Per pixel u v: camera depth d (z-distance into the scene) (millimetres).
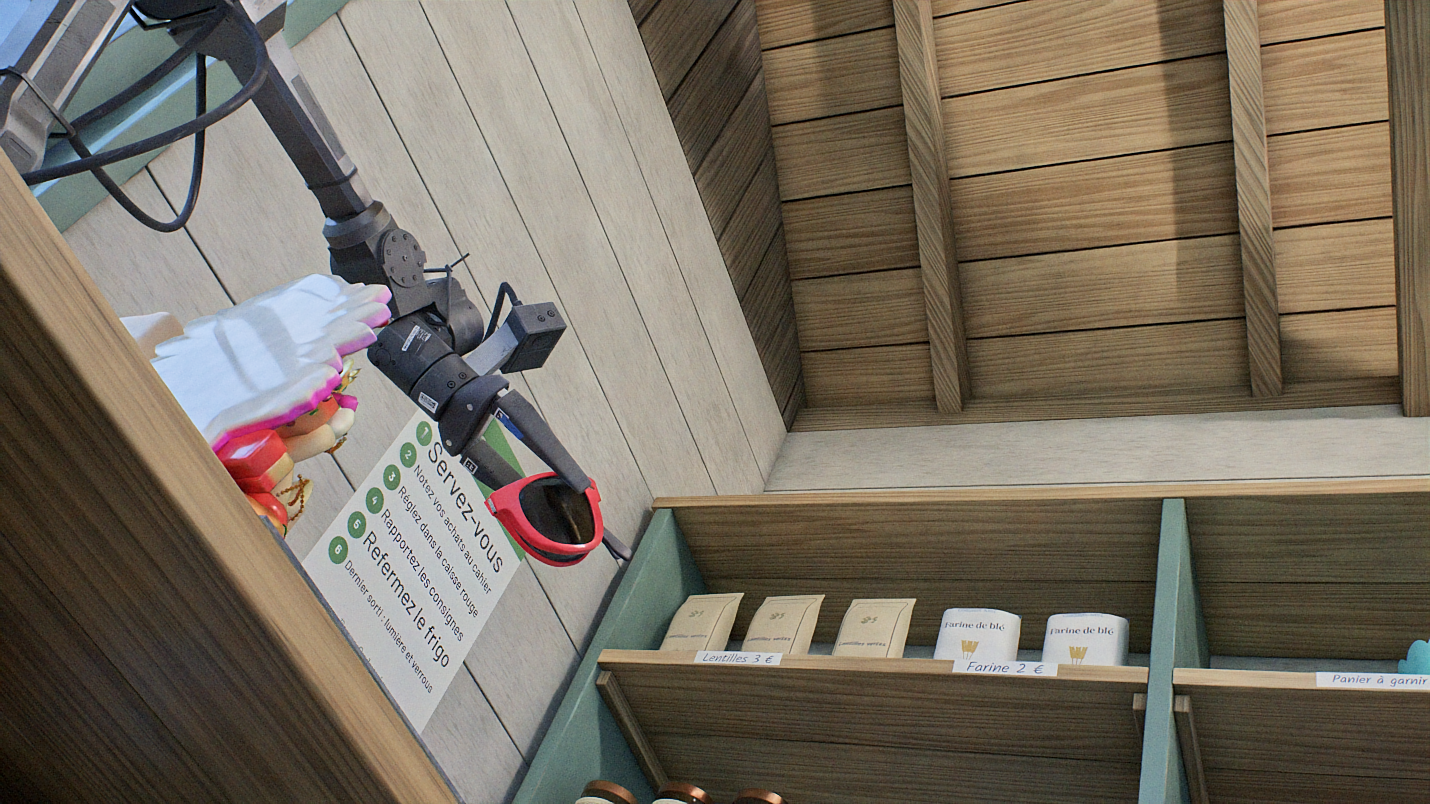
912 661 1704
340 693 697
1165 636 1617
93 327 573
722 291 2492
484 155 1812
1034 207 2570
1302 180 2371
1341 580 1803
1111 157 2557
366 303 813
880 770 1849
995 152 2579
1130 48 2442
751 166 2650
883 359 2761
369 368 1573
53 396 583
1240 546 1818
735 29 2617
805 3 2672
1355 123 2320
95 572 671
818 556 2094
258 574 650
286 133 1058
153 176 1308
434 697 1648
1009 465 2448
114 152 760
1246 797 1648
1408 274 2070
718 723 1897
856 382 2796
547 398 1917
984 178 2597
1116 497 1829
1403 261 2059
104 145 1243
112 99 872
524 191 1897
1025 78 2528
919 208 2567
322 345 785
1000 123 2564
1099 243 2535
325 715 695
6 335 565
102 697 759
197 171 1043
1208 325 2487
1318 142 2348
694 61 2437
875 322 2751
